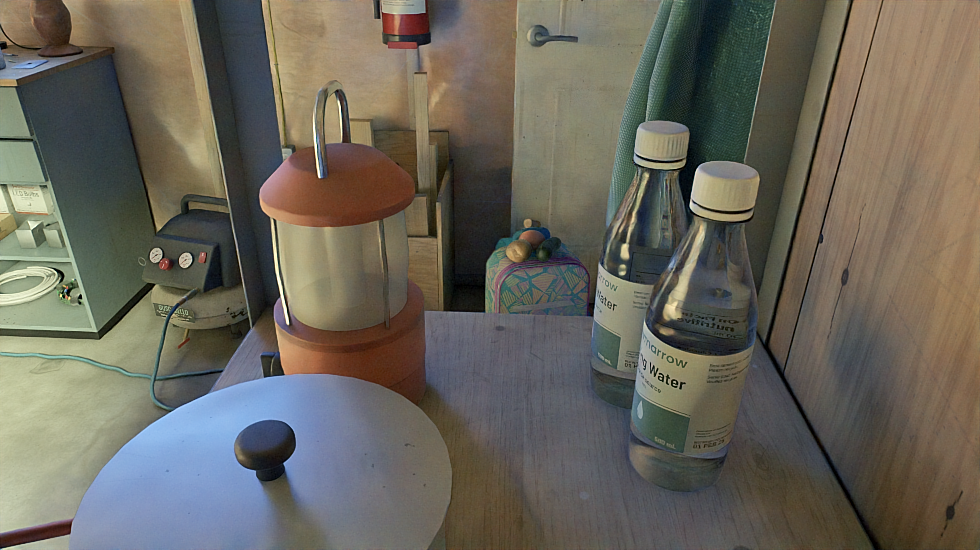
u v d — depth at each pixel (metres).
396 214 0.437
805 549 0.398
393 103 2.310
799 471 0.454
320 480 0.301
